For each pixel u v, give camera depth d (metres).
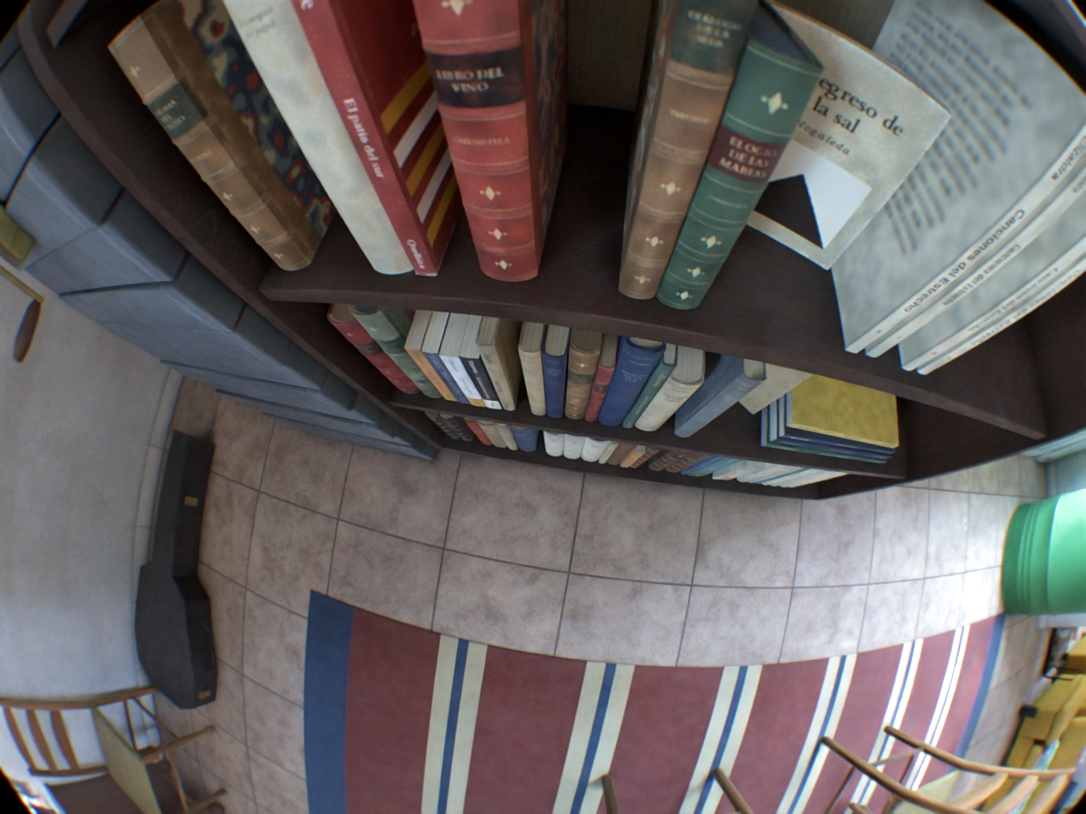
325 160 0.178
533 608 0.974
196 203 0.198
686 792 0.770
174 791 0.503
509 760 0.829
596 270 0.295
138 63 0.069
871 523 1.000
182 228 0.193
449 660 0.925
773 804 0.715
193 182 0.187
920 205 0.167
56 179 0.073
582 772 0.814
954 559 0.926
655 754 0.825
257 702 0.842
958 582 0.895
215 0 0.085
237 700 0.834
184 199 0.184
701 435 0.623
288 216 0.257
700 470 0.878
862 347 0.264
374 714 0.863
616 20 0.254
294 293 0.306
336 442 1.107
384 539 1.027
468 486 1.070
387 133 0.171
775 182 0.254
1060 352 0.216
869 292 0.241
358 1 0.099
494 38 0.113
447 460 1.090
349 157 0.181
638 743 0.840
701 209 0.190
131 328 0.365
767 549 1.000
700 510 1.040
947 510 0.987
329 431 0.936
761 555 0.996
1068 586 0.417
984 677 0.713
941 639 0.830
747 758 0.794
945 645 0.818
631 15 0.245
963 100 0.093
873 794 0.642
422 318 0.466
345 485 1.070
